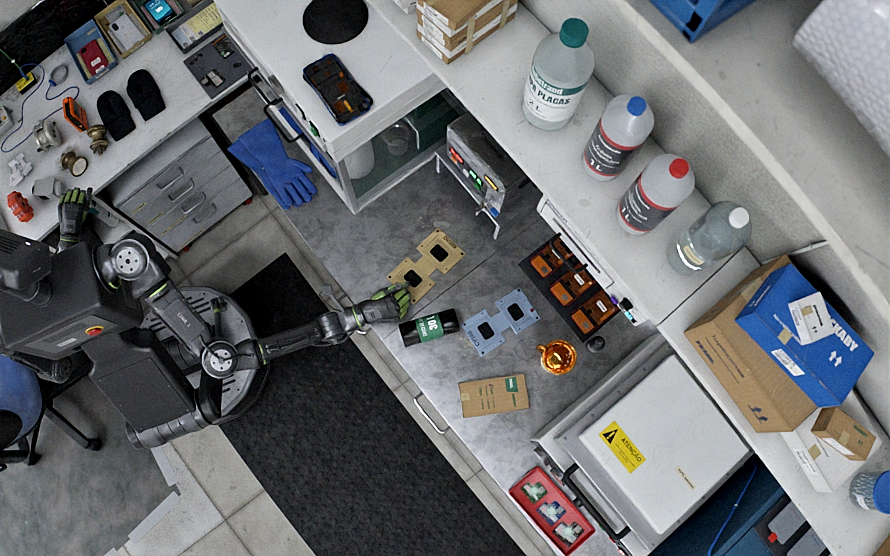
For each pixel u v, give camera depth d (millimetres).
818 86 558
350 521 2375
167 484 2372
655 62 1059
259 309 2543
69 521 2310
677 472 1410
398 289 1610
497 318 1706
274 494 2385
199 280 2562
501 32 1263
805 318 917
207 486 2381
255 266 2584
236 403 2219
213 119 1955
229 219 2624
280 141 1788
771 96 551
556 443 1499
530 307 1716
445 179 1793
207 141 2029
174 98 1826
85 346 1503
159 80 1839
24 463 2274
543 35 1266
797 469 1091
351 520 2377
